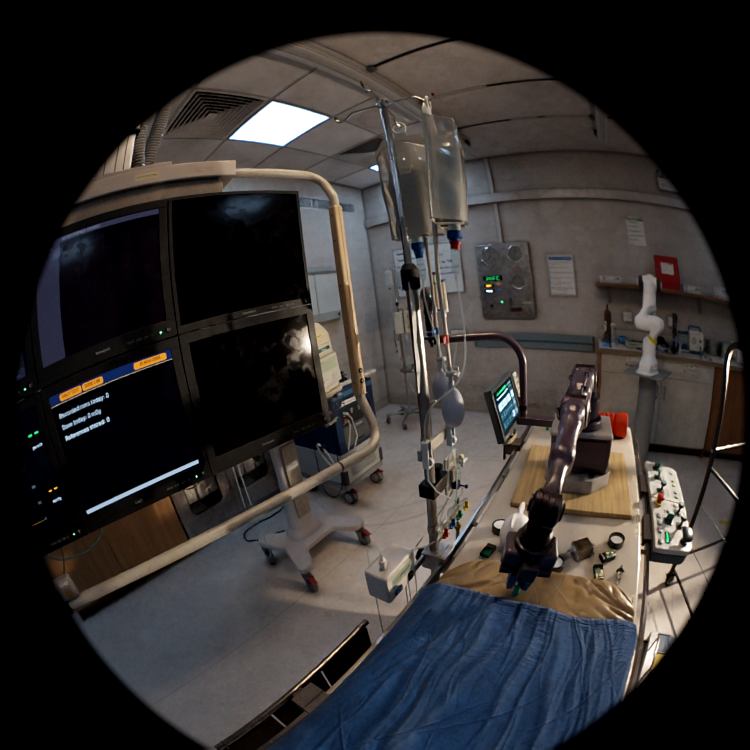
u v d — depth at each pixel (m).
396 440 3.540
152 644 1.187
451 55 1.023
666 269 1.969
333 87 1.370
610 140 1.671
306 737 0.302
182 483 0.770
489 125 1.997
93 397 0.566
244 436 0.903
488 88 1.378
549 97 1.310
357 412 2.462
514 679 0.362
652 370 1.709
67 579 0.419
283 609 1.573
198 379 0.782
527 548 0.467
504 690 0.347
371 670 0.431
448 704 0.348
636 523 0.692
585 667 0.331
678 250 1.896
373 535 2.145
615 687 0.265
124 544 1.555
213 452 0.833
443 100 1.627
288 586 1.747
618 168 1.957
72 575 1.159
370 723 0.332
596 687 0.284
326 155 2.550
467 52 0.968
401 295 4.054
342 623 1.470
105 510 0.597
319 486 2.842
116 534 1.512
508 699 0.330
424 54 1.034
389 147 0.538
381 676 0.417
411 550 0.715
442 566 0.794
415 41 0.899
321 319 3.454
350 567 1.875
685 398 1.954
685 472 1.872
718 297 1.617
